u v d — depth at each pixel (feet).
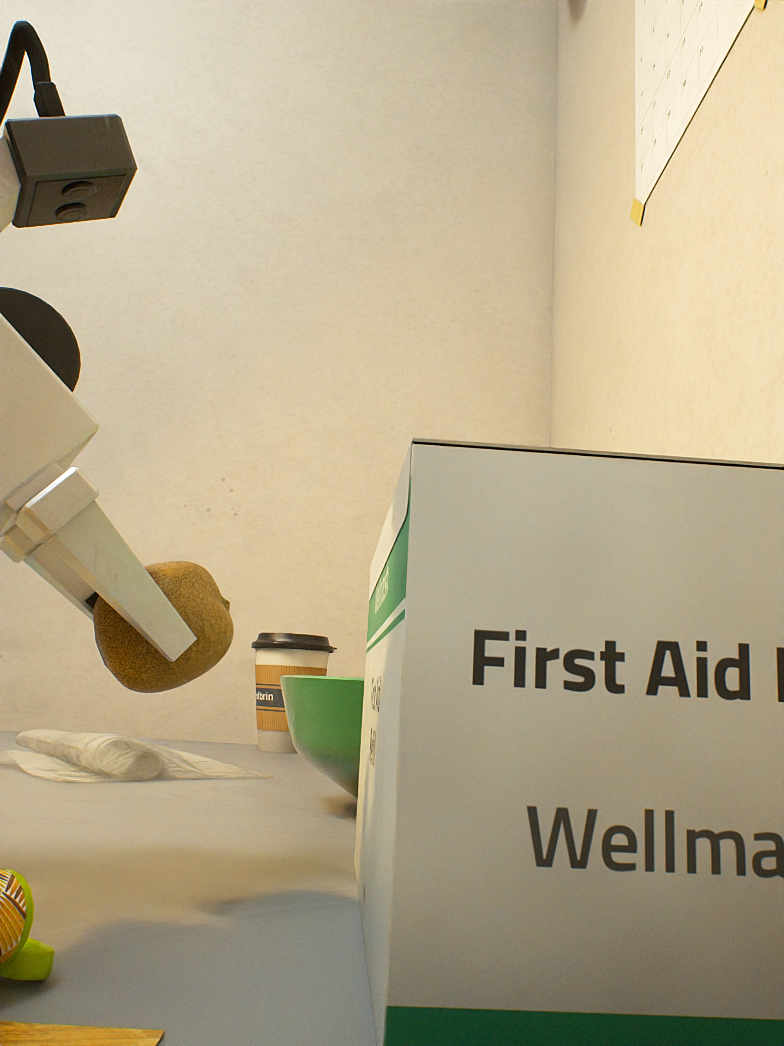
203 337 3.900
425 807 0.557
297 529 3.734
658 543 0.601
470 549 0.591
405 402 3.853
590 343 3.132
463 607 0.583
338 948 0.779
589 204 3.280
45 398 0.919
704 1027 0.542
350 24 4.229
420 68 4.186
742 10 1.843
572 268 3.537
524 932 0.547
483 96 4.160
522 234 4.021
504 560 0.591
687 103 2.174
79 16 4.218
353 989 0.676
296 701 1.571
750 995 0.548
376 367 3.883
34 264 3.959
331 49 4.200
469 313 3.940
